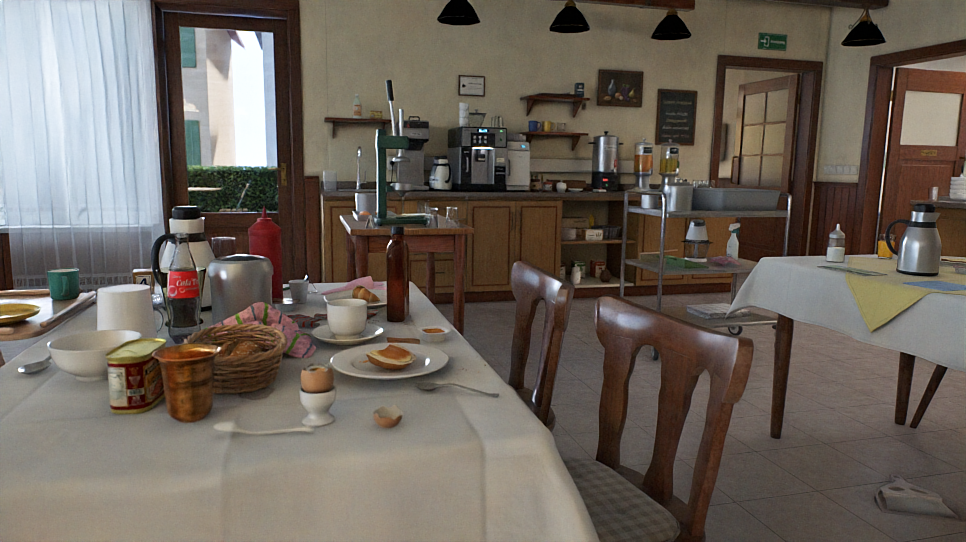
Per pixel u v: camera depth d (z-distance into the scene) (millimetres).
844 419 2972
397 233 1474
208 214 5538
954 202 4646
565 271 6114
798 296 2475
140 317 1179
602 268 5981
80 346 1112
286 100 5563
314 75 5338
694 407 3093
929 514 2152
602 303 1462
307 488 786
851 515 2143
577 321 4783
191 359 861
